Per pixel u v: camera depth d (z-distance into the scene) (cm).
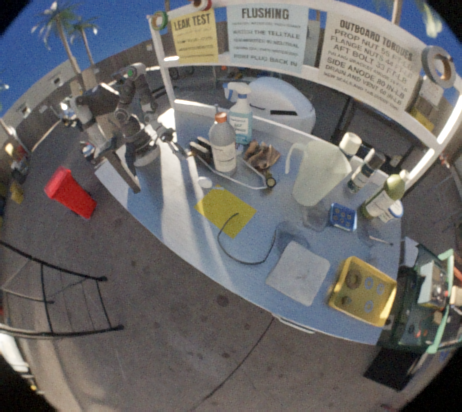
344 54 27.5
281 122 164.7
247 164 58.0
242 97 51.6
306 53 293.1
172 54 518.3
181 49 54.6
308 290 35.1
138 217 52.6
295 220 48.8
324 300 33.8
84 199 131.6
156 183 60.8
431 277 19.3
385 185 34.4
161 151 71.7
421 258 30.5
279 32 32.9
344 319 28.9
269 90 144.5
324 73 37.1
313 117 154.0
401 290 63.8
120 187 61.2
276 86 144.2
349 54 26.4
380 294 29.5
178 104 90.1
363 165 43.4
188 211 53.0
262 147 62.3
